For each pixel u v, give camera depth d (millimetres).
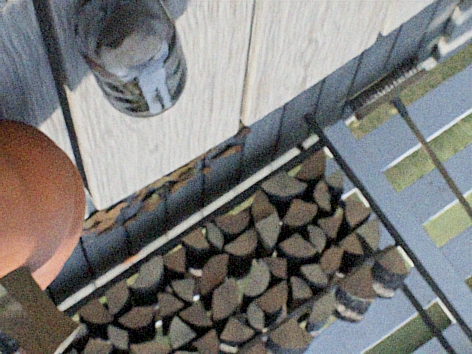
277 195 3982
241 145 3916
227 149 3837
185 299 3875
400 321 4304
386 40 3930
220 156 3845
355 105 4235
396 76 4434
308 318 3984
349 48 813
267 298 3910
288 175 3989
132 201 3687
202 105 722
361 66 4010
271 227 3924
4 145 516
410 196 4436
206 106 728
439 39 4366
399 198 4400
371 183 4412
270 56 723
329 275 3979
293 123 4093
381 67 4186
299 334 3867
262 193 3994
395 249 3972
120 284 3891
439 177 4460
